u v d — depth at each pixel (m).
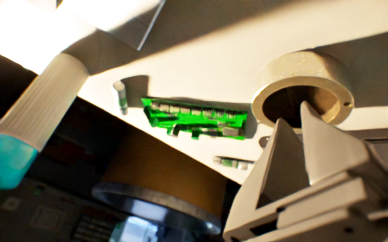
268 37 0.158
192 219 0.879
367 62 0.155
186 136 0.315
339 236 0.061
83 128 1.883
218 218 0.932
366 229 0.057
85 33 0.200
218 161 0.336
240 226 0.092
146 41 0.190
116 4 0.151
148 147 0.883
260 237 0.077
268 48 0.166
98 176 2.044
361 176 0.066
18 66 1.527
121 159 0.904
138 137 0.930
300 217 0.071
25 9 0.194
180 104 0.248
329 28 0.142
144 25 0.160
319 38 0.149
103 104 0.299
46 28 0.207
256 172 0.116
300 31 0.149
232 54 0.178
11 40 0.235
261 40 0.162
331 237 0.062
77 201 1.689
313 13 0.137
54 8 0.155
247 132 0.267
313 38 0.151
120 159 0.908
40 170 1.805
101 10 0.158
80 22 0.191
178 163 0.852
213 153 0.339
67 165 1.809
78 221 1.768
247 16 0.150
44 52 0.238
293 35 0.152
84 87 0.276
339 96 0.153
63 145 1.580
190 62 0.196
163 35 0.180
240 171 0.370
